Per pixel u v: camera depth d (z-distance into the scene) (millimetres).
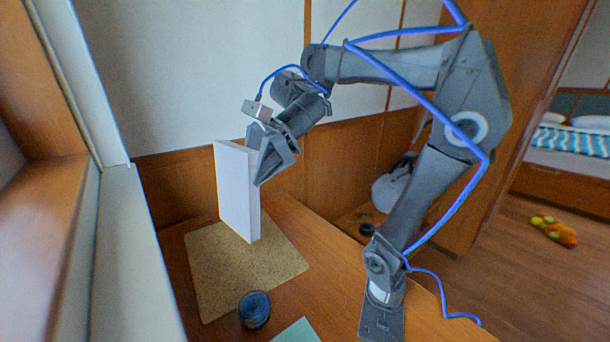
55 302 109
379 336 369
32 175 234
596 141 2331
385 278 369
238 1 586
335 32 831
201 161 666
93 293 153
